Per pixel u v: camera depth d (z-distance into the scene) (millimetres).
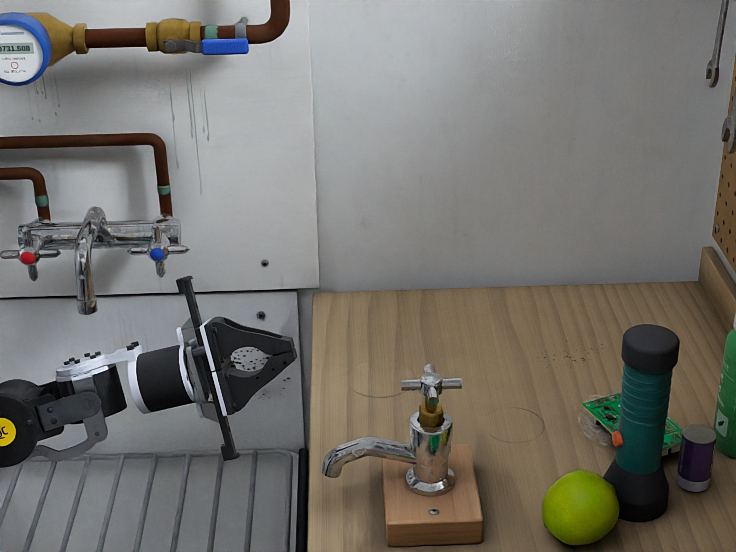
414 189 1542
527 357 1429
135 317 1602
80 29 1343
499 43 1455
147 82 1444
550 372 1400
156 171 1468
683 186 1552
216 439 1699
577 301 1545
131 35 1349
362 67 1463
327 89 1475
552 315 1514
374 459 1260
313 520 1176
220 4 1403
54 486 1716
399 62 1462
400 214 1557
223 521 1749
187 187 1510
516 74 1474
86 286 1359
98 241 1448
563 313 1518
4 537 1737
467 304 1542
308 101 1462
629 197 1557
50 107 1455
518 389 1370
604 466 1243
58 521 1739
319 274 1576
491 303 1543
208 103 1459
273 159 1496
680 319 1501
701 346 1445
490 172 1534
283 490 1730
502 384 1380
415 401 1352
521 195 1551
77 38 1343
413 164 1525
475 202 1553
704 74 1482
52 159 1486
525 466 1245
